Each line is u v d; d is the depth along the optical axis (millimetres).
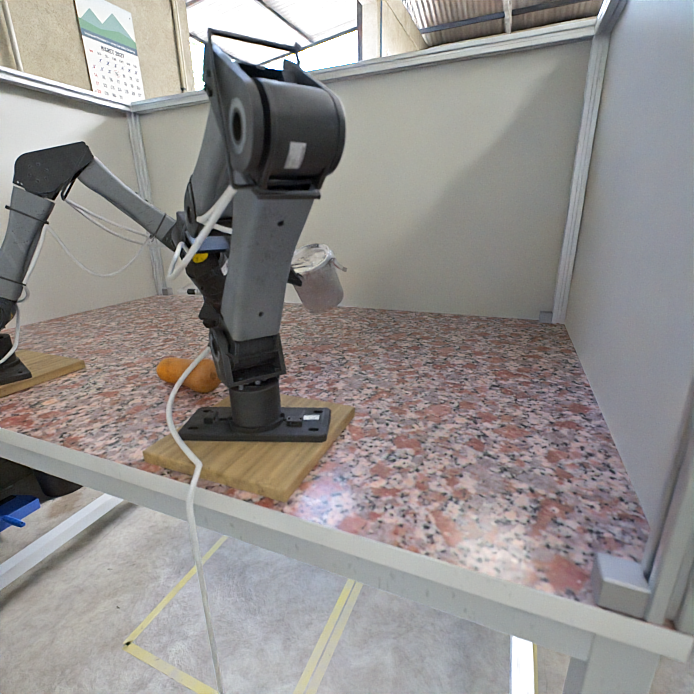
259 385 492
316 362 803
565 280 1005
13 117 1071
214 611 1227
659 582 271
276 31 6305
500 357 807
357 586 1298
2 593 1302
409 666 1065
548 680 1026
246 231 356
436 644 1118
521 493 416
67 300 1252
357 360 809
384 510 396
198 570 426
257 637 1148
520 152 981
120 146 1364
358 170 1147
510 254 1057
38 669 1078
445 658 1082
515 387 667
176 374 672
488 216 1051
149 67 2261
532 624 332
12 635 1169
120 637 1156
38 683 1046
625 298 523
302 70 338
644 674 306
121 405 635
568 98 914
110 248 1368
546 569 327
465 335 957
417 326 1044
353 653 1100
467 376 717
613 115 719
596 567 304
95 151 1286
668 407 357
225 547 1464
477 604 348
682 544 258
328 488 430
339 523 381
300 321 1121
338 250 1245
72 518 1314
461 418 571
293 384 700
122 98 2125
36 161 669
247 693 1013
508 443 506
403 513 392
